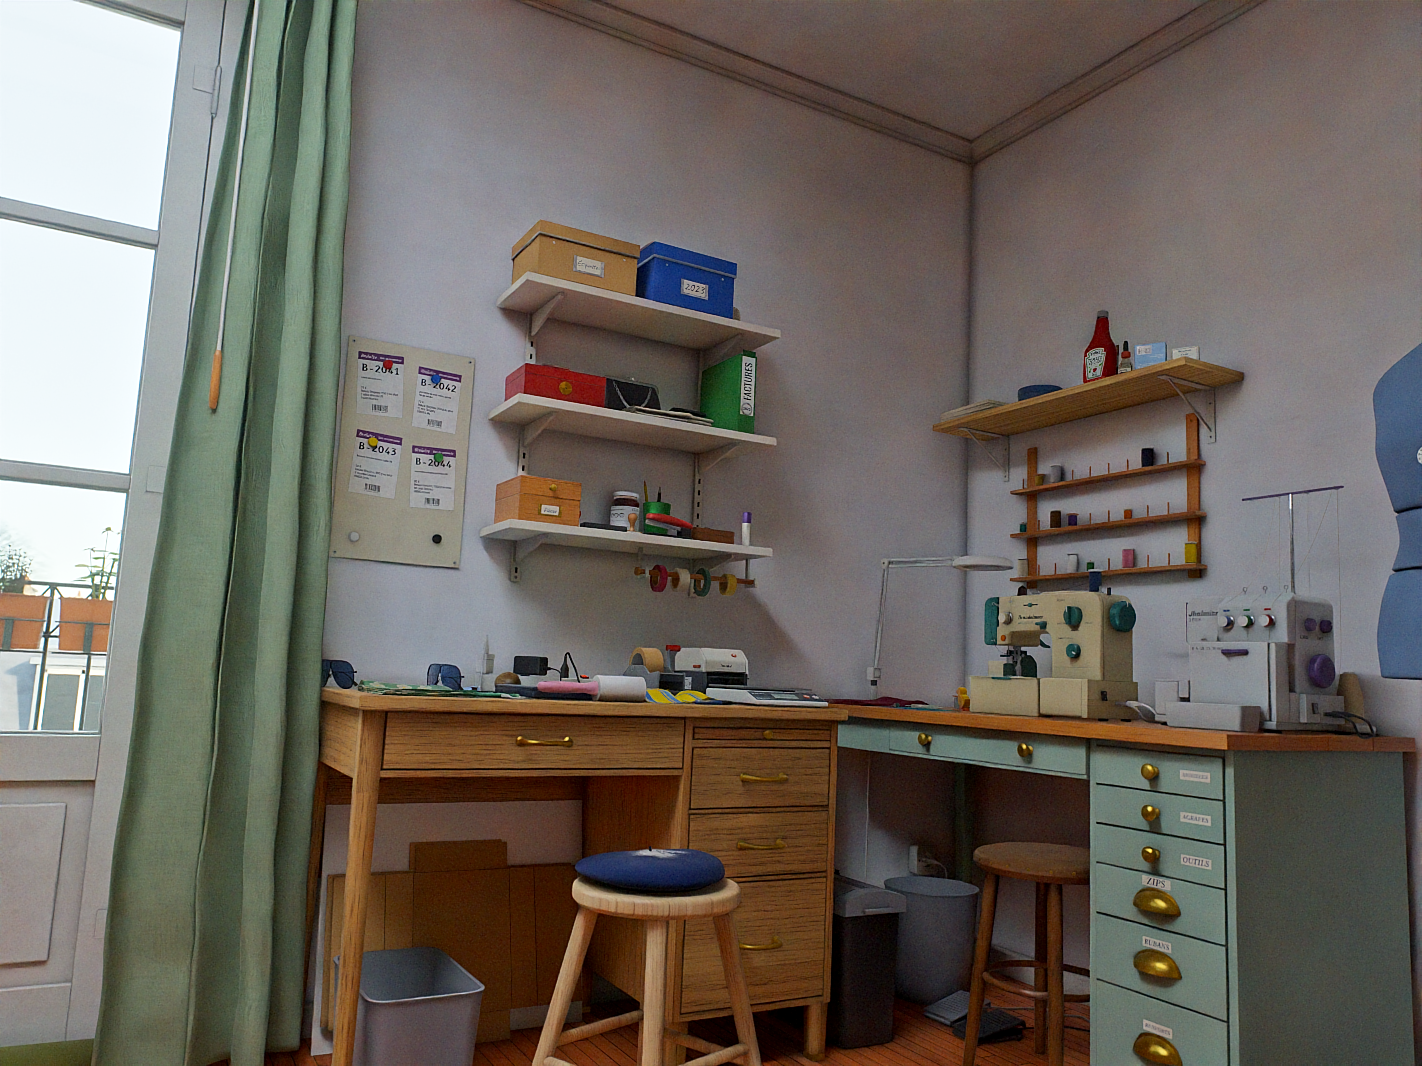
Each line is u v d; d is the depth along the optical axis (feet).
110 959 6.376
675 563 9.344
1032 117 10.760
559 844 8.362
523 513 7.896
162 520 6.718
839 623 10.161
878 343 10.717
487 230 8.761
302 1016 7.340
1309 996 6.313
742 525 9.039
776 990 7.356
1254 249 8.512
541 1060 5.845
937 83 10.323
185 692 6.684
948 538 10.941
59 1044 6.600
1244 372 8.477
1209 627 7.272
